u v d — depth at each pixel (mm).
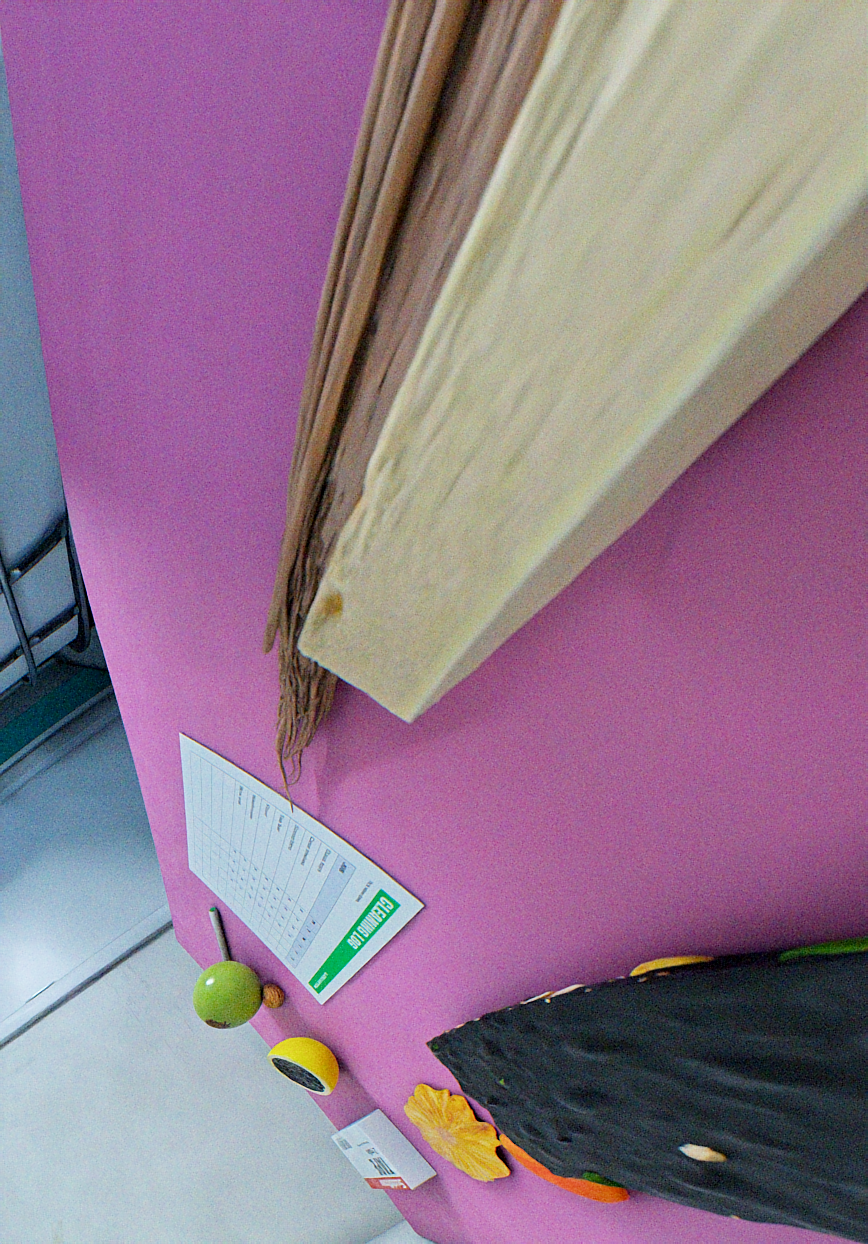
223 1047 551
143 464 114
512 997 115
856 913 63
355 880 158
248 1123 497
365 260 58
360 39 69
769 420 54
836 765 58
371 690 63
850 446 52
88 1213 546
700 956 72
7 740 1402
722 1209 85
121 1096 595
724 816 64
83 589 678
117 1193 539
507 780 81
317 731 125
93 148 101
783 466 54
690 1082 75
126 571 147
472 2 57
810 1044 63
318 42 72
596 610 63
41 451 516
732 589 57
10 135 416
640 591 60
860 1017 59
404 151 55
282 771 148
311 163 73
